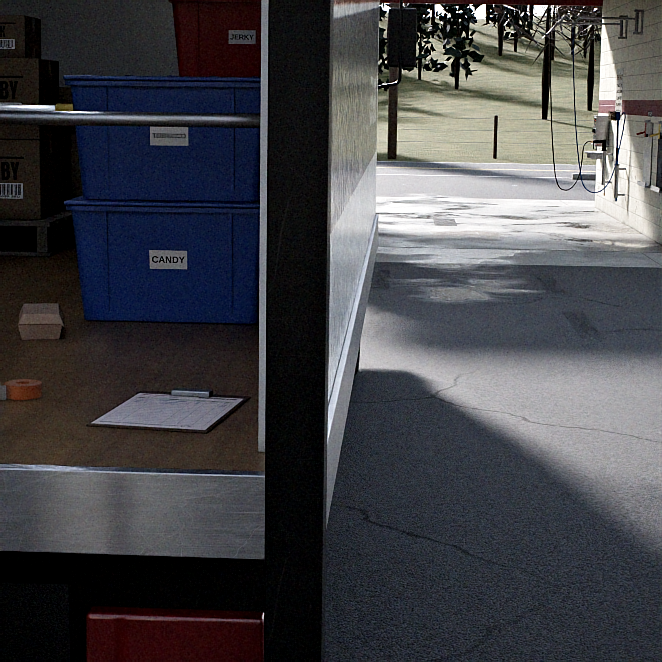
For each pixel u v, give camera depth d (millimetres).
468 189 26943
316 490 2175
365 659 4249
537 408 7774
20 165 5352
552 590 4873
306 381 2149
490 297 12148
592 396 8112
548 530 5559
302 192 2104
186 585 3102
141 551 2309
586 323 10795
